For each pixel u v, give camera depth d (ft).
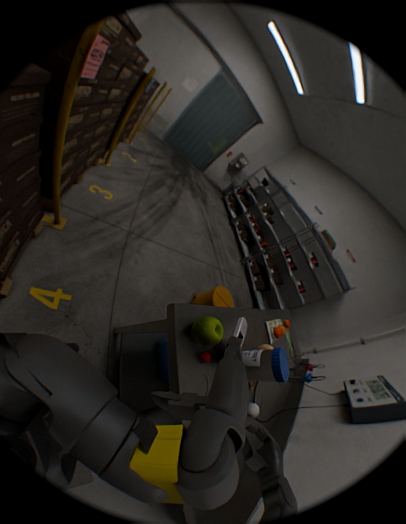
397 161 2.661
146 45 3.515
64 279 2.291
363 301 5.187
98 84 1.144
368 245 5.514
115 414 0.226
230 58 4.675
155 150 8.109
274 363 0.861
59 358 0.245
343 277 5.111
